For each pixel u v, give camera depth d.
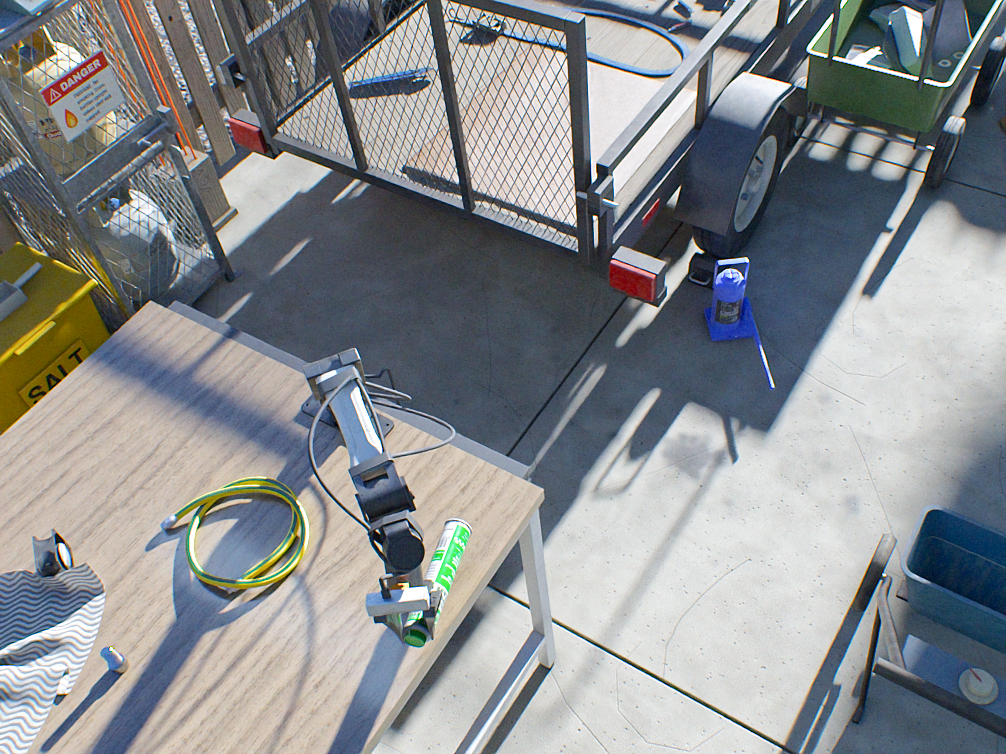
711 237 3.080
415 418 1.974
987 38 3.992
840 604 2.503
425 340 3.199
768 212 3.447
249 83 2.956
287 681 1.640
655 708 2.374
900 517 2.646
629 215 2.741
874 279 3.204
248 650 1.682
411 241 3.507
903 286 3.174
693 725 2.341
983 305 3.095
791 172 3.571
